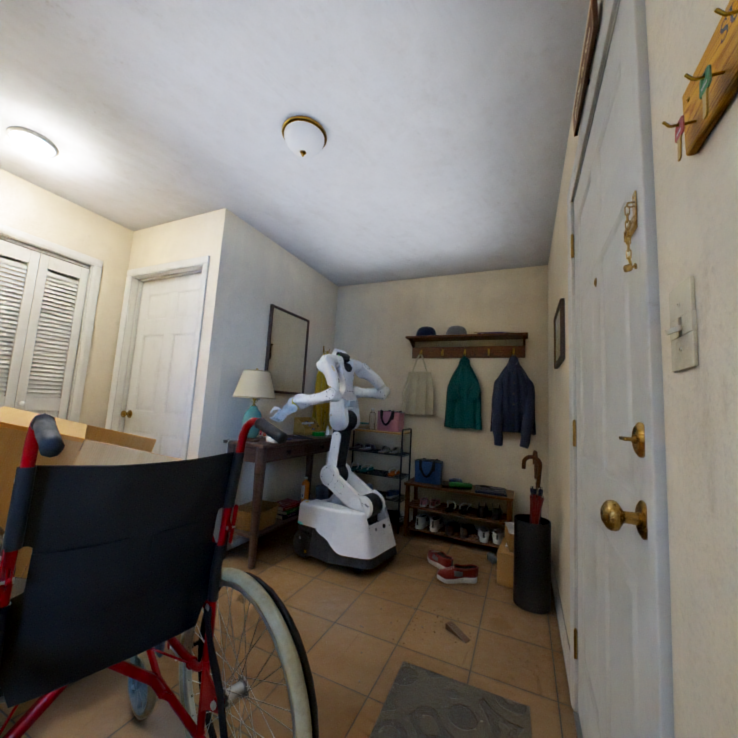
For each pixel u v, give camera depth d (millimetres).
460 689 1348
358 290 3853
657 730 482
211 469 923
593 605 1039
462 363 3222
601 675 913
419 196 2199
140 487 787
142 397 2707
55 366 2442
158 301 2778
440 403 3317
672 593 481
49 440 522
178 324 2638
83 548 714
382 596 1999
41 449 516
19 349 2256
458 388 3213
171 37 1301
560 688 1388
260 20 1226
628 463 710
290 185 2163
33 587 679
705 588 394
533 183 2009
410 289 3596
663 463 509
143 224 2770
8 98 1617
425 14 1177
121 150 1931
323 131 1686
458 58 1320
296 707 753
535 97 1463
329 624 1715
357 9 1174
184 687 1055
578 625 1290
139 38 1311
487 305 3252
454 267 3254
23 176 2218
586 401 1190
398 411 3385
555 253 2333
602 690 899
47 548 684
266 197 2306
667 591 489
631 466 697
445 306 3419
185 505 869
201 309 2408
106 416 2718
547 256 2916
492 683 1396
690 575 430
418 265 3257
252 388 2368
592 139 1088
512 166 1881
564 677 1448
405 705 1261
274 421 2965
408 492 3004
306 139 1659
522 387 2939
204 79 1469
